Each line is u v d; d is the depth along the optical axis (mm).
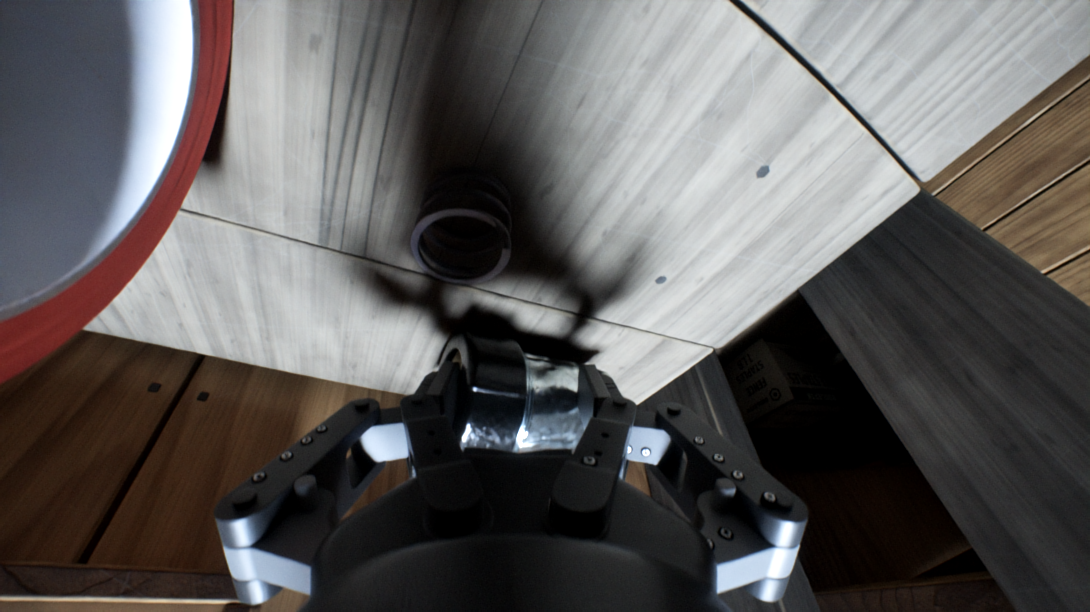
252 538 64
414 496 76
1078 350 103
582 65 97
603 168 123
